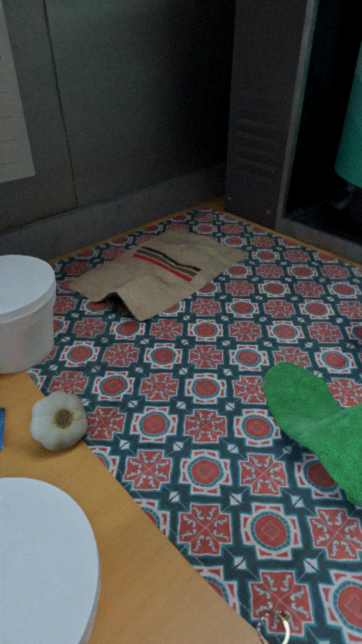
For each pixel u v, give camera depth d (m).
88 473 0.344
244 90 0.636
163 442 0.367
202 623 0.260
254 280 0.581
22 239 0.587
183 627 0.259
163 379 0.429
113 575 0.282
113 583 0.279
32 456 0.358
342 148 0.621
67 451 0.361
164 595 0.273
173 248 0.631
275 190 0.670
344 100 0.664
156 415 0.391
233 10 0.675
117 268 0.596
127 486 0.334
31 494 0.236
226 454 0.357
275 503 0.321
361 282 0.575
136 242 0.676
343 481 0.302
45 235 0.609
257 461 0.351
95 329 0.495
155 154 0.698
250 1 0.571
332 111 0.655
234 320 0.507
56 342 0.477
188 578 0.281
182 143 0.727
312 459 0.352
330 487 0.332
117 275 0.581
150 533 0.305
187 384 0.423
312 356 0.455
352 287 0.565
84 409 0.371
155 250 0.627
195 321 0.507
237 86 0.642
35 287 0.407
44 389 0.419
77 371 0.439
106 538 0.302
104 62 0.569
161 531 0.306
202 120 0.735
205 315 0.516
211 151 0.784
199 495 0.327
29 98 0.525
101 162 0.635
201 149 0.764
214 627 0.259
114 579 0.281
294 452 0.358
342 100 0.660
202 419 0.387
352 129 0.586
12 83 0.501
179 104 0.685
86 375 0.434
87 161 0.618
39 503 0.232
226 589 0.274
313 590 0.273
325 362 0.447
